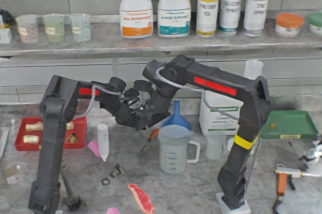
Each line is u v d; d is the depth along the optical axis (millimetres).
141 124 1271
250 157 1497
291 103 1691
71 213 1300
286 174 1402
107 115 1695
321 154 1461
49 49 1305
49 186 1172
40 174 1177
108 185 1394
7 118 1687
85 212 1302
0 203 1336
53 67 1534
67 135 1604
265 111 1068
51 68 1536
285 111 1675
